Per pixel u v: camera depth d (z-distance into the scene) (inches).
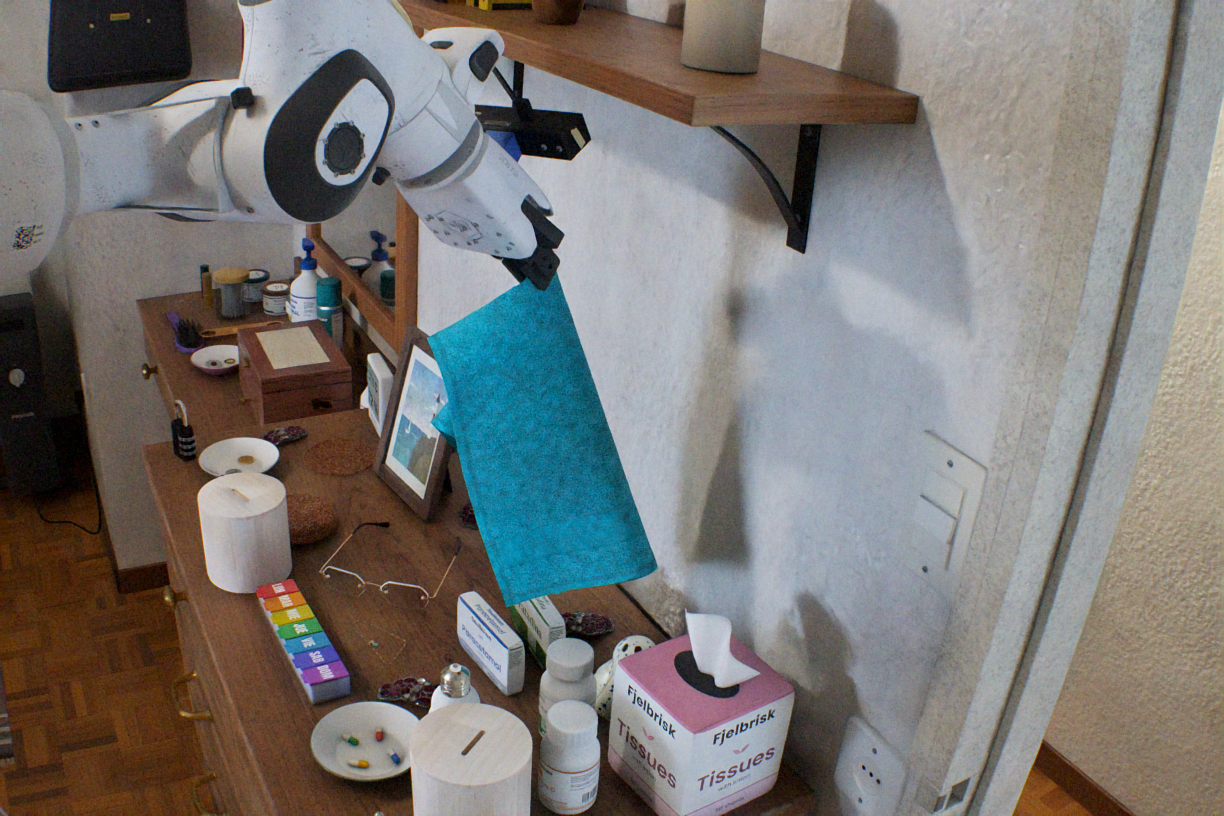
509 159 32.16
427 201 33.03
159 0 79.57
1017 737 34.75
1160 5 24.46
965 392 31.79
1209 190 69.05
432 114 29.33
